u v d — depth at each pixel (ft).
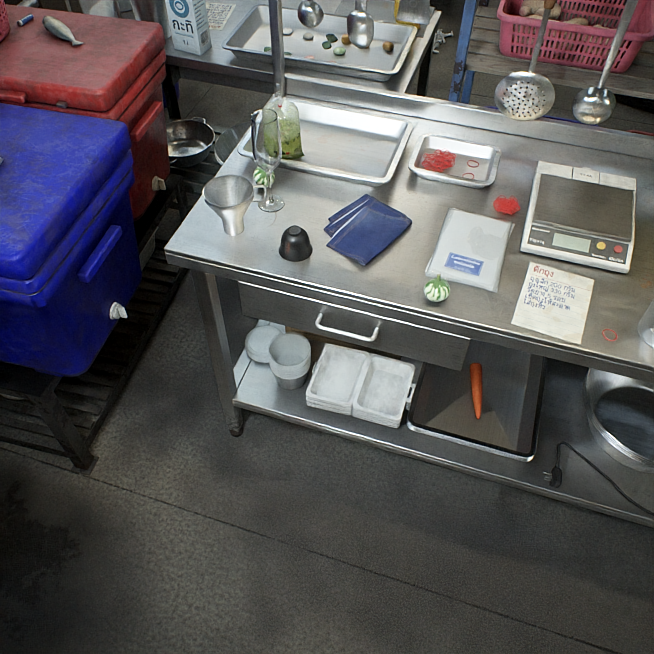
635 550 5.544
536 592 5.318
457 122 5.114
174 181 6.762
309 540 5.603
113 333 7.111
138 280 5.516
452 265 4.042
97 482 5.958
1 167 4.237
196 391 6.612
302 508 5.793
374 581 5.377
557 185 4.368
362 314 4.075
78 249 4.322
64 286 4.331
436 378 5.767
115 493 5.887
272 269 4.082
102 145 4.397
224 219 4.152
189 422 6.374
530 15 5.328
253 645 5.059
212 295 4.656
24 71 5.039
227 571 5.431
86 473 6.003
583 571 5.429
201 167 7.777
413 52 5.892
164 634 5.112
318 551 5.540
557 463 5.221
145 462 6.090
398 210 4.454
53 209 3.962
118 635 5.107
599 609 5.231
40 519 5.728
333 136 5.007
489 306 3.878
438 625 5.154
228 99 10.215
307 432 6.299
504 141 4.984
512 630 5.129
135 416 6.419
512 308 3.867
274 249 4.201
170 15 5.681
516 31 4.957
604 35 4.737
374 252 4.112
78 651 5.032
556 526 5.683
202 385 6.660
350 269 4.082
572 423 5.534
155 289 7.096
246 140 4.771
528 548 5.556
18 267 3.741
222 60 5.800
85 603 5.265
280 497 5.861
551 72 5.025
